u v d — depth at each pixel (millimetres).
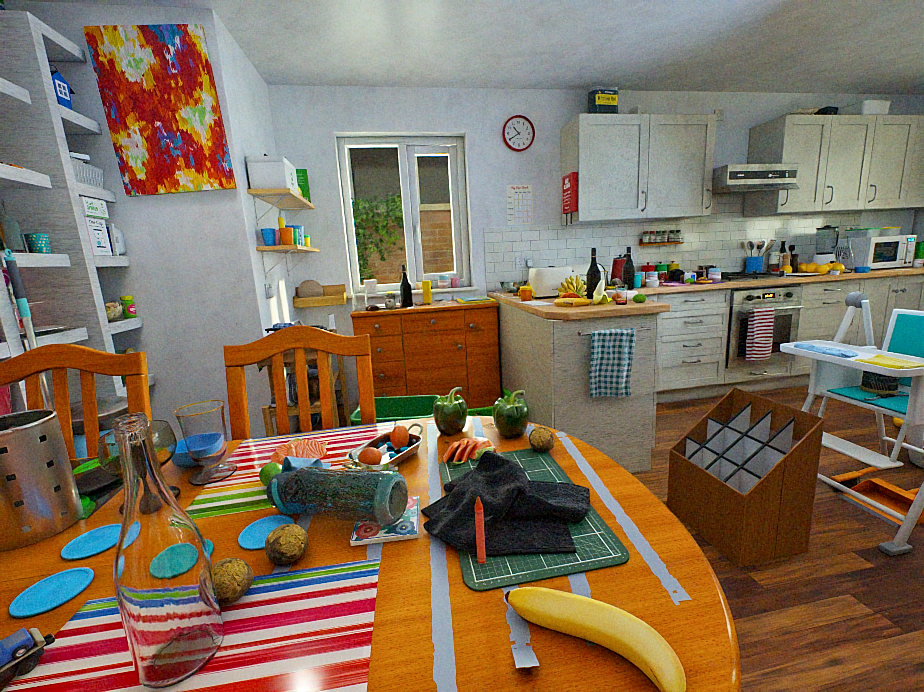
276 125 2775
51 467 688
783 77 3063
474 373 2910
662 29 2299
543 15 2102
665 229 3412
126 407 1677
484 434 995
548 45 2407
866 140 3225
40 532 677
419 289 3181
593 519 652
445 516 661
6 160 1632
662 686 384
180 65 1896
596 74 2835
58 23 1818
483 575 549
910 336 1769
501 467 729
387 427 1068
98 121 1910
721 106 3306
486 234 3157
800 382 3318
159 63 1881
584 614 445
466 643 457
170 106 1917
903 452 2218
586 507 656
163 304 2101
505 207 3150
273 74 2579
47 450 683
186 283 2102
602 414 2064
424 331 2790
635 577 536
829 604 1320
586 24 2207
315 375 2357
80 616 521
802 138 3132
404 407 2063
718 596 500
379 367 2781
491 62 2578
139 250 2037
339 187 2916
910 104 3609
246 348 1083
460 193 3177
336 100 2810
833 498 1858
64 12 1814
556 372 1976
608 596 509
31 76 1596
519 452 887
